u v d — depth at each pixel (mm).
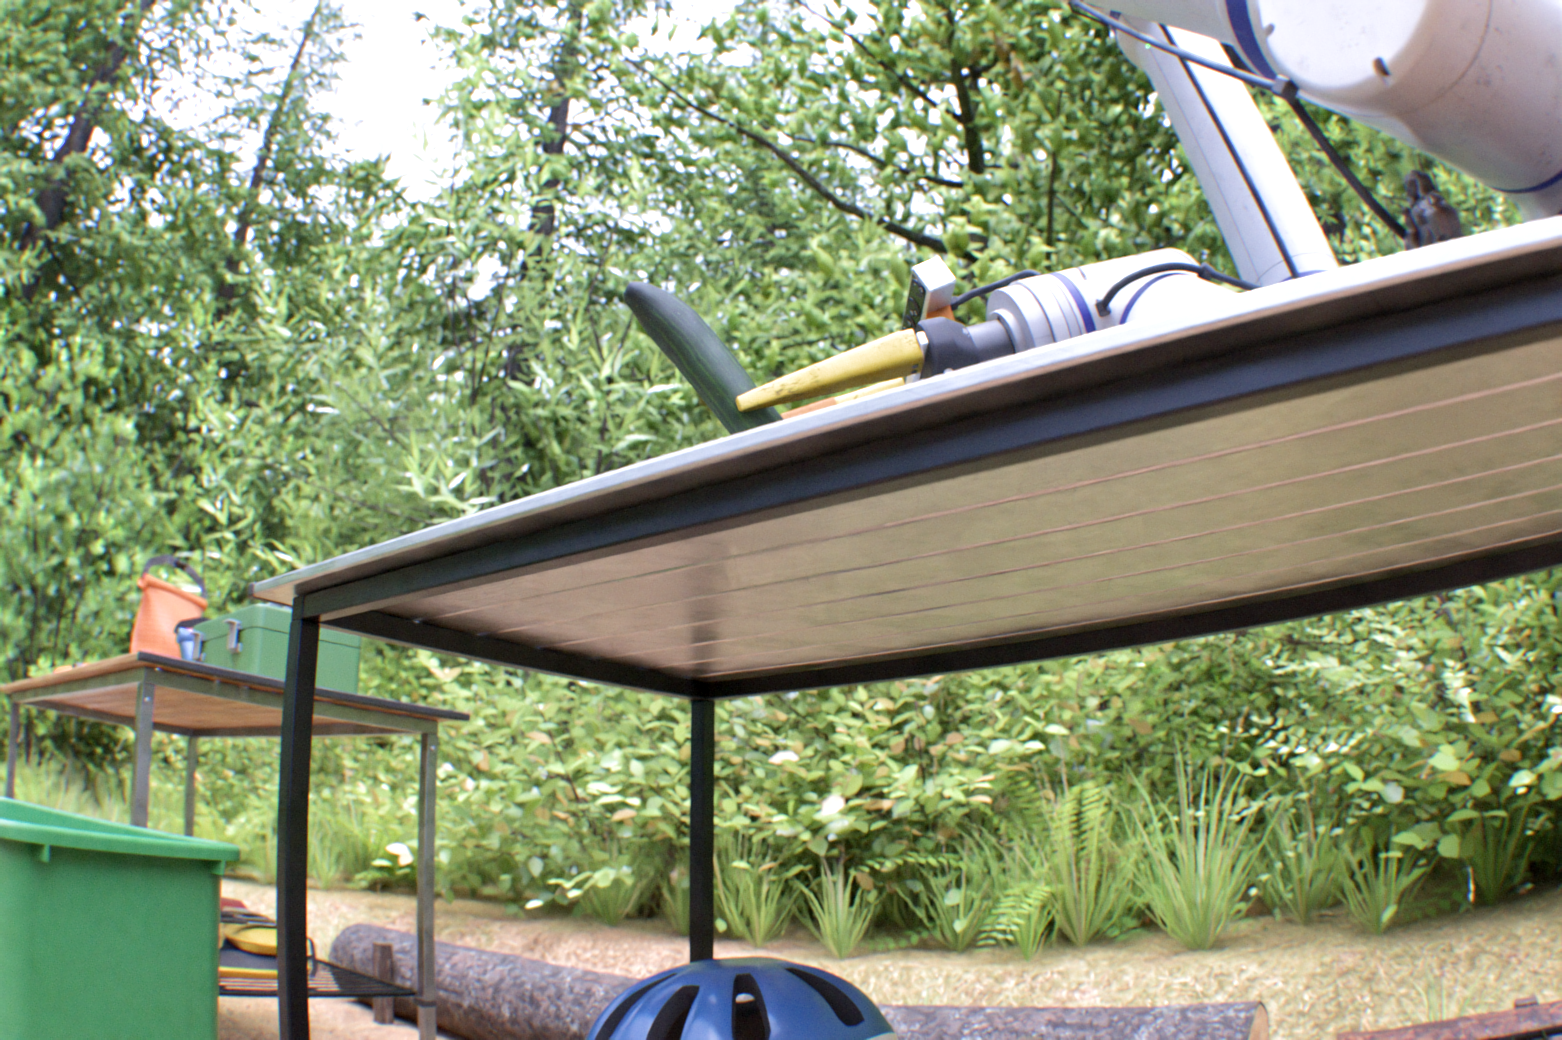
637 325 5902
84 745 6794
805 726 3014
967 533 644
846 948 2400
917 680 2883
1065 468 531
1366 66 402
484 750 3140
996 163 11718
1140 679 3075
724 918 3135
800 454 515
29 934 479
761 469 536
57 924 506
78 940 522
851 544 667
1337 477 538
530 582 768
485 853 3186
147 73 9674
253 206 10284
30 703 1831
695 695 1199
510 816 2964
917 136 12321
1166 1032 1240
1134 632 914
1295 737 1966
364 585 756
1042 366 421
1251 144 771
